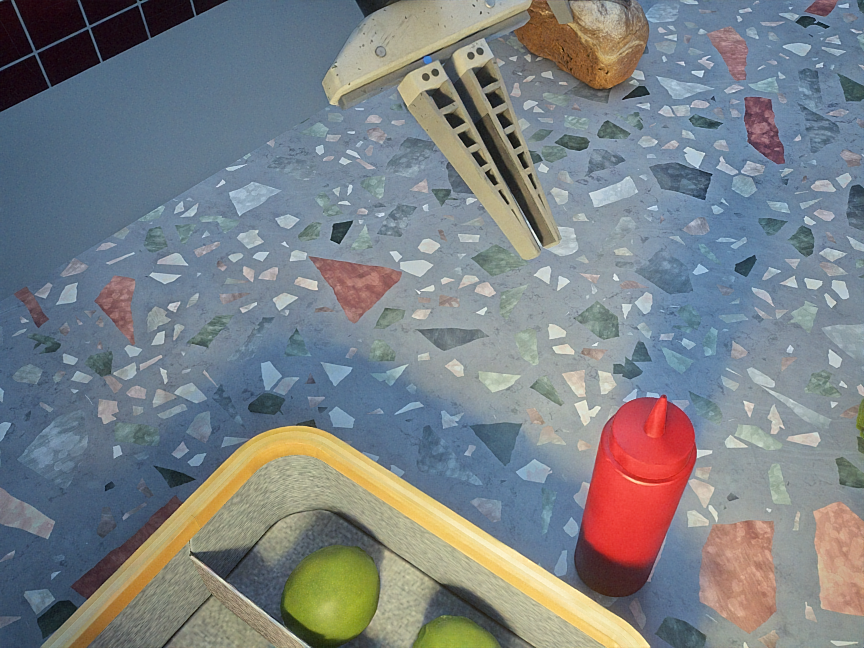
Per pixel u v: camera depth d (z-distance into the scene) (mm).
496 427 702
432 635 527
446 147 482
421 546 582
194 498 556
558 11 931
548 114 966
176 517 548
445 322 776
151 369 752
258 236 855
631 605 604
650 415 478
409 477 675
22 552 645
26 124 990
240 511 593
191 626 594
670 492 493
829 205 857
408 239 845
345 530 635
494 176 477
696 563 622
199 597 599
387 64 456
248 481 584
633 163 907
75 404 731
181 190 907
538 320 774
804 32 1054
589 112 966
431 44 465
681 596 607
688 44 1045
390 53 457
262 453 578
